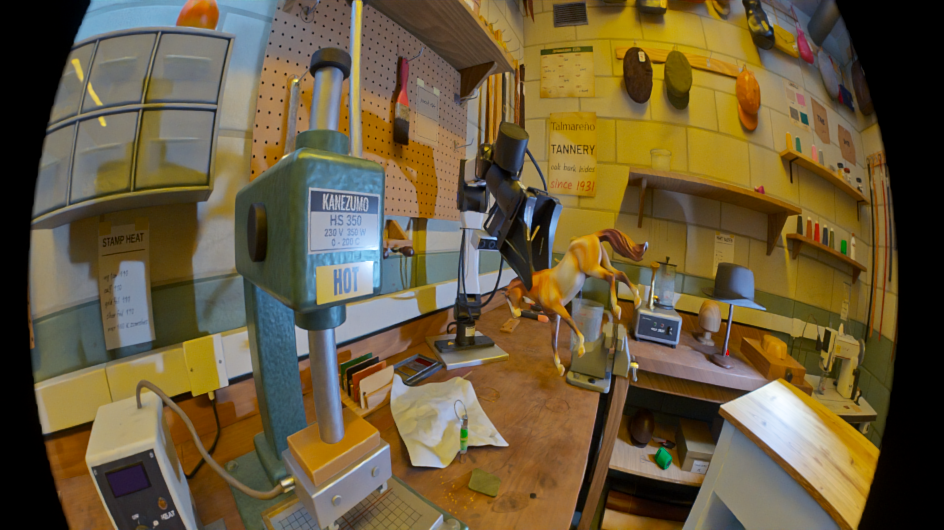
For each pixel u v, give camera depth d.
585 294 1.515
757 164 0.807
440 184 0.927
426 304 0.919
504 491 0.382
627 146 1.278
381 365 0.614
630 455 1.062
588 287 1.502
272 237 0.168
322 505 0.183
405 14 0.623
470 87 0.929
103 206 0.106
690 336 1.068
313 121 0.178
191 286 0.332
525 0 1.325
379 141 0.675
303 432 0.223
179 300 0.310
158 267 0.264
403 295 0.818
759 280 0.879
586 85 1.348
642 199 1.150
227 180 0.375
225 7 0.259
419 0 0.569
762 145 0.760
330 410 0.214
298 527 0.222
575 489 0.374
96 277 0.129
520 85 1.400
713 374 0.707
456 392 0.611
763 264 0.855
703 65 0.895
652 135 1.184
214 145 0.246
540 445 0.483
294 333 0.314
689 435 0.949
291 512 0.236
